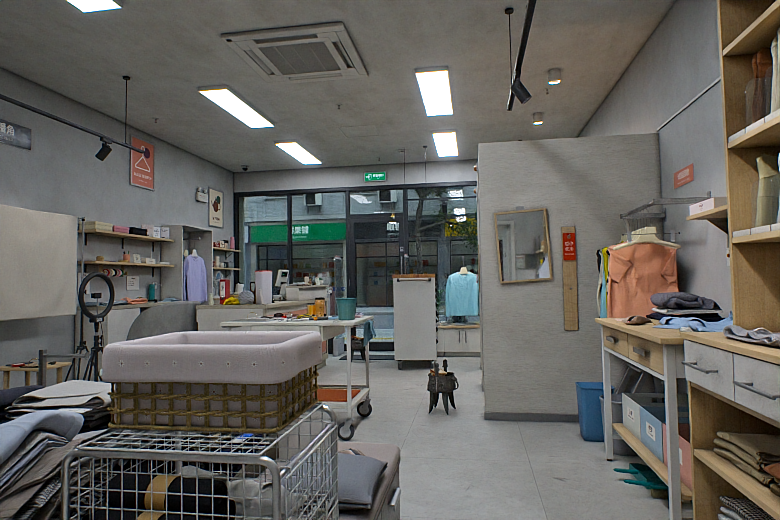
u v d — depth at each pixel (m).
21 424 1.114
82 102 5.213
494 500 2.515
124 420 1.095
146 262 5.981
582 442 3.385
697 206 2.783
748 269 1.914
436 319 6.297
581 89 5.096
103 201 5.535
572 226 3.938
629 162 3.891
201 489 1.021
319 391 3.978
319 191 8.343
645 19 3.731
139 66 4.386
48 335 4.772
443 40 4.013
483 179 4.065
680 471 2.172
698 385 1.860
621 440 3.114
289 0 3.407
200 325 4.863
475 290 7.346
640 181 3.872
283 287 6.050
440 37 3.962
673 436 2.033
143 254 6.190
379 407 4.435
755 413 1.482
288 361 1.067
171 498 1.023
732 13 1.963
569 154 3.966
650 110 4.028
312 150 7.265
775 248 1.902
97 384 1.932
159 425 1.089
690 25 3.262
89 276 3.815
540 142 4.005
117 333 5.158
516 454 3.175
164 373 1.067
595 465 2.962
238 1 3.407
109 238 5.613
